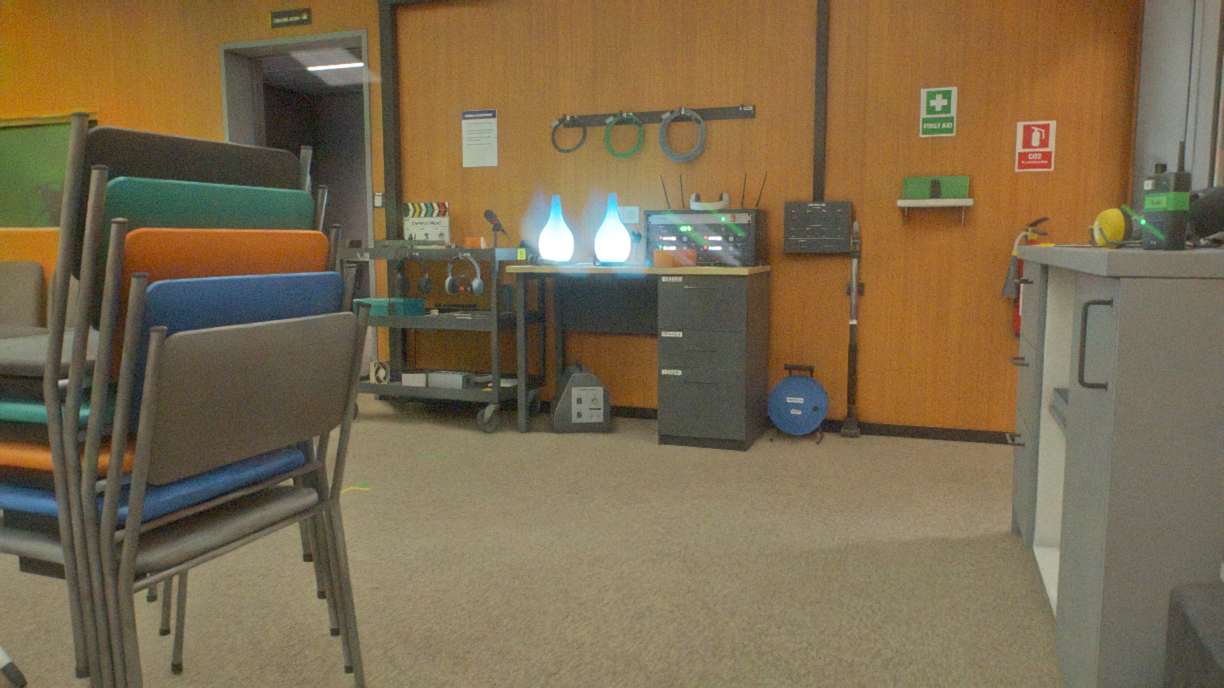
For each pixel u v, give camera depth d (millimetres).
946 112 3866
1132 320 1251
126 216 1235
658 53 4291
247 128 5393
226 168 1440
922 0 3854
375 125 4895
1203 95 3406
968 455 3728
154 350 1166
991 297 3886
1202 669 566
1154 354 1246
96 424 1218
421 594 2274
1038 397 2265
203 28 5239
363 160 9979
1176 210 1313
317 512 1617
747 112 4166
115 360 1228
